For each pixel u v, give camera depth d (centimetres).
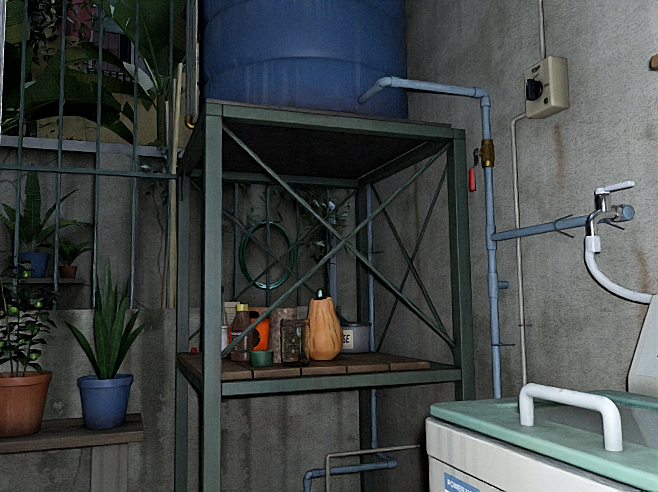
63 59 209.6
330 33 153.3
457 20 171.6
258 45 153.8
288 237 380.6
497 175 151.8
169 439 197.6
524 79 134.4
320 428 215.8
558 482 53.1
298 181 215.0
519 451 59.5
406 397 197.3
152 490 194.2
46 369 187.1
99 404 168.5
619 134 114.7
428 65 187.5
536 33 138.4
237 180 209.1
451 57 174.3
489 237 146.1
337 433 217.9
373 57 158.7
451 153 160.3
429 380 149.9
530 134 139.8
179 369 187.2
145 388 196.6
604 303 117.4
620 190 114.2
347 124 148.8
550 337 131.9
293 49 151.9
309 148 178.7
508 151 147.6
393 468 205.5
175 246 342.4
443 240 176.6
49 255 326.0
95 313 167.4
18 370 169.6
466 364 153.7
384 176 205.9
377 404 219.3
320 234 391.3
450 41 175.1
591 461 50.8
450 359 171.6
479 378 157.6
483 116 149.7
